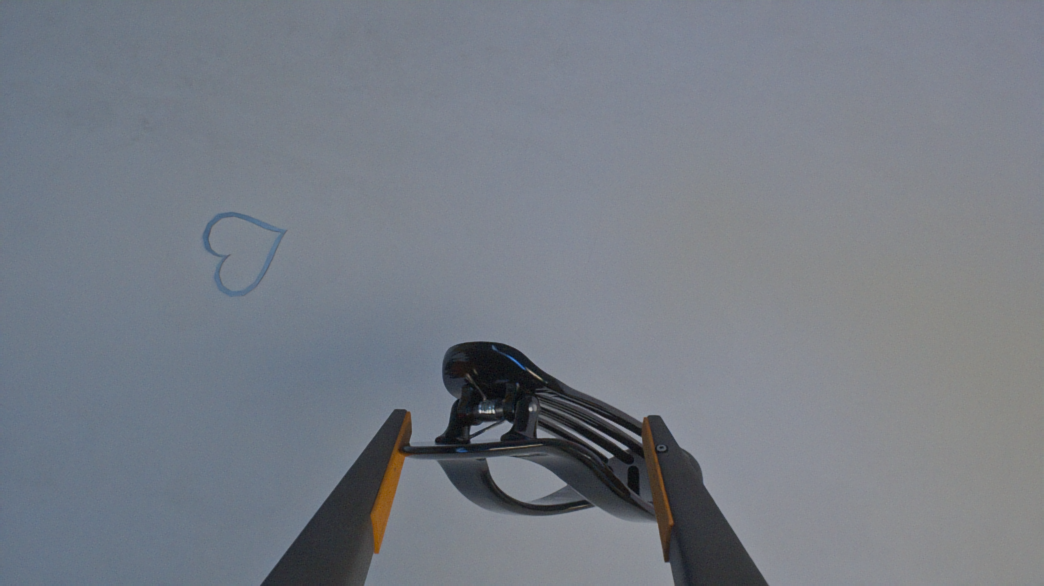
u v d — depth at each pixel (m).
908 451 0.386
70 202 0.477
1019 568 0.366
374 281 0.441
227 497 0.417
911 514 0.378
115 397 0.439
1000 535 0.371
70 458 0.432
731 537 0.156
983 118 0.428
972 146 0.425
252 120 0.478
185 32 0.502
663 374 0.409
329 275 0.445
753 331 0.410
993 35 0.441
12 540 0.423
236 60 0.492
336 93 0.477
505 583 0.390
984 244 0.409
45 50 0.510
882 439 0.389
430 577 0.394
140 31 0.506
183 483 0.421
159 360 0.442
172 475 0.423
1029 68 0.433
